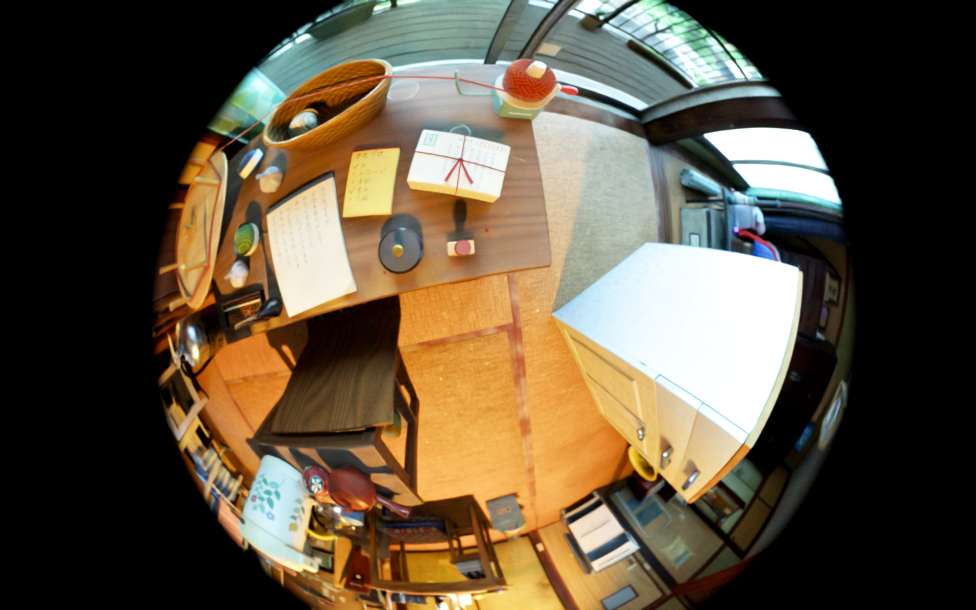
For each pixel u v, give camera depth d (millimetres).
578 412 1093
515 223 380
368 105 183
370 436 343
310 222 262
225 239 175
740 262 420
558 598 732
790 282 220
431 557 1304
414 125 271
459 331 776
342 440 332
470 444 954
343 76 138
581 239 804
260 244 232
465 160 282
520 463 1107
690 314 449
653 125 653
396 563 1100
